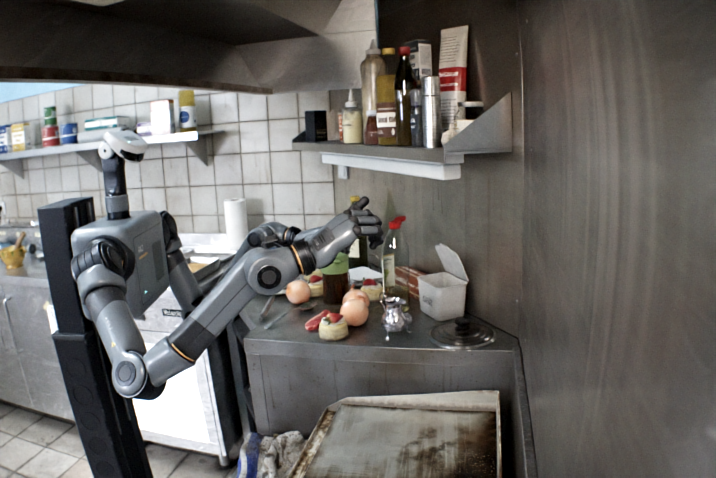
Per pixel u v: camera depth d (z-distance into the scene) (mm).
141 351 981
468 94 1364
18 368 2211
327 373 1352
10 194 2813
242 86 1643
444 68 1353
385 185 1888
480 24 1267
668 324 253
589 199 471
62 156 2657
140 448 1499
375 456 1070
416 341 1324
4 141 2550
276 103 2330
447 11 1387
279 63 1871
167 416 2038
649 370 279
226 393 2040
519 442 904
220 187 2477
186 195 2527
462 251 1493
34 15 888
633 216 327
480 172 1367
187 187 2516
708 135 201
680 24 219
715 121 192
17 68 738
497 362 1245
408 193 1741
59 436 2271
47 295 2044
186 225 2563
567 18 527
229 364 2079
